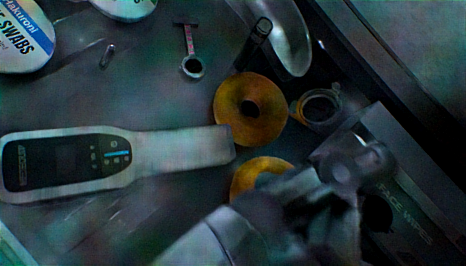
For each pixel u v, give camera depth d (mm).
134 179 322
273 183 138
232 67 447
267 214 121
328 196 132
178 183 379
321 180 134
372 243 437
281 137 440
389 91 479
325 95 415
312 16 491
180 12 446
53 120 358
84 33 396
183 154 330
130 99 390
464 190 487
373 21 506
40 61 350
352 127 412
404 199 404
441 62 473
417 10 455
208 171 394
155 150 322
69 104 367
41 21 362
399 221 392
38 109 357
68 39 388
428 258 390
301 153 443
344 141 402
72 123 363
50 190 288
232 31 464
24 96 356
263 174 199
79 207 342
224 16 467
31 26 358
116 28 410
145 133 325
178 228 365
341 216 147
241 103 403
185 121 403
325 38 496
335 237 132
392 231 396
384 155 147
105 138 313
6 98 351
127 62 402
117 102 384
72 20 396
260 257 113
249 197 125
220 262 106
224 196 392
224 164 368
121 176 309
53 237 328
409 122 480
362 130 438
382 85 479
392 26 490
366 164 145
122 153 313
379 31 508
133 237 349
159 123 392
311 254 125
